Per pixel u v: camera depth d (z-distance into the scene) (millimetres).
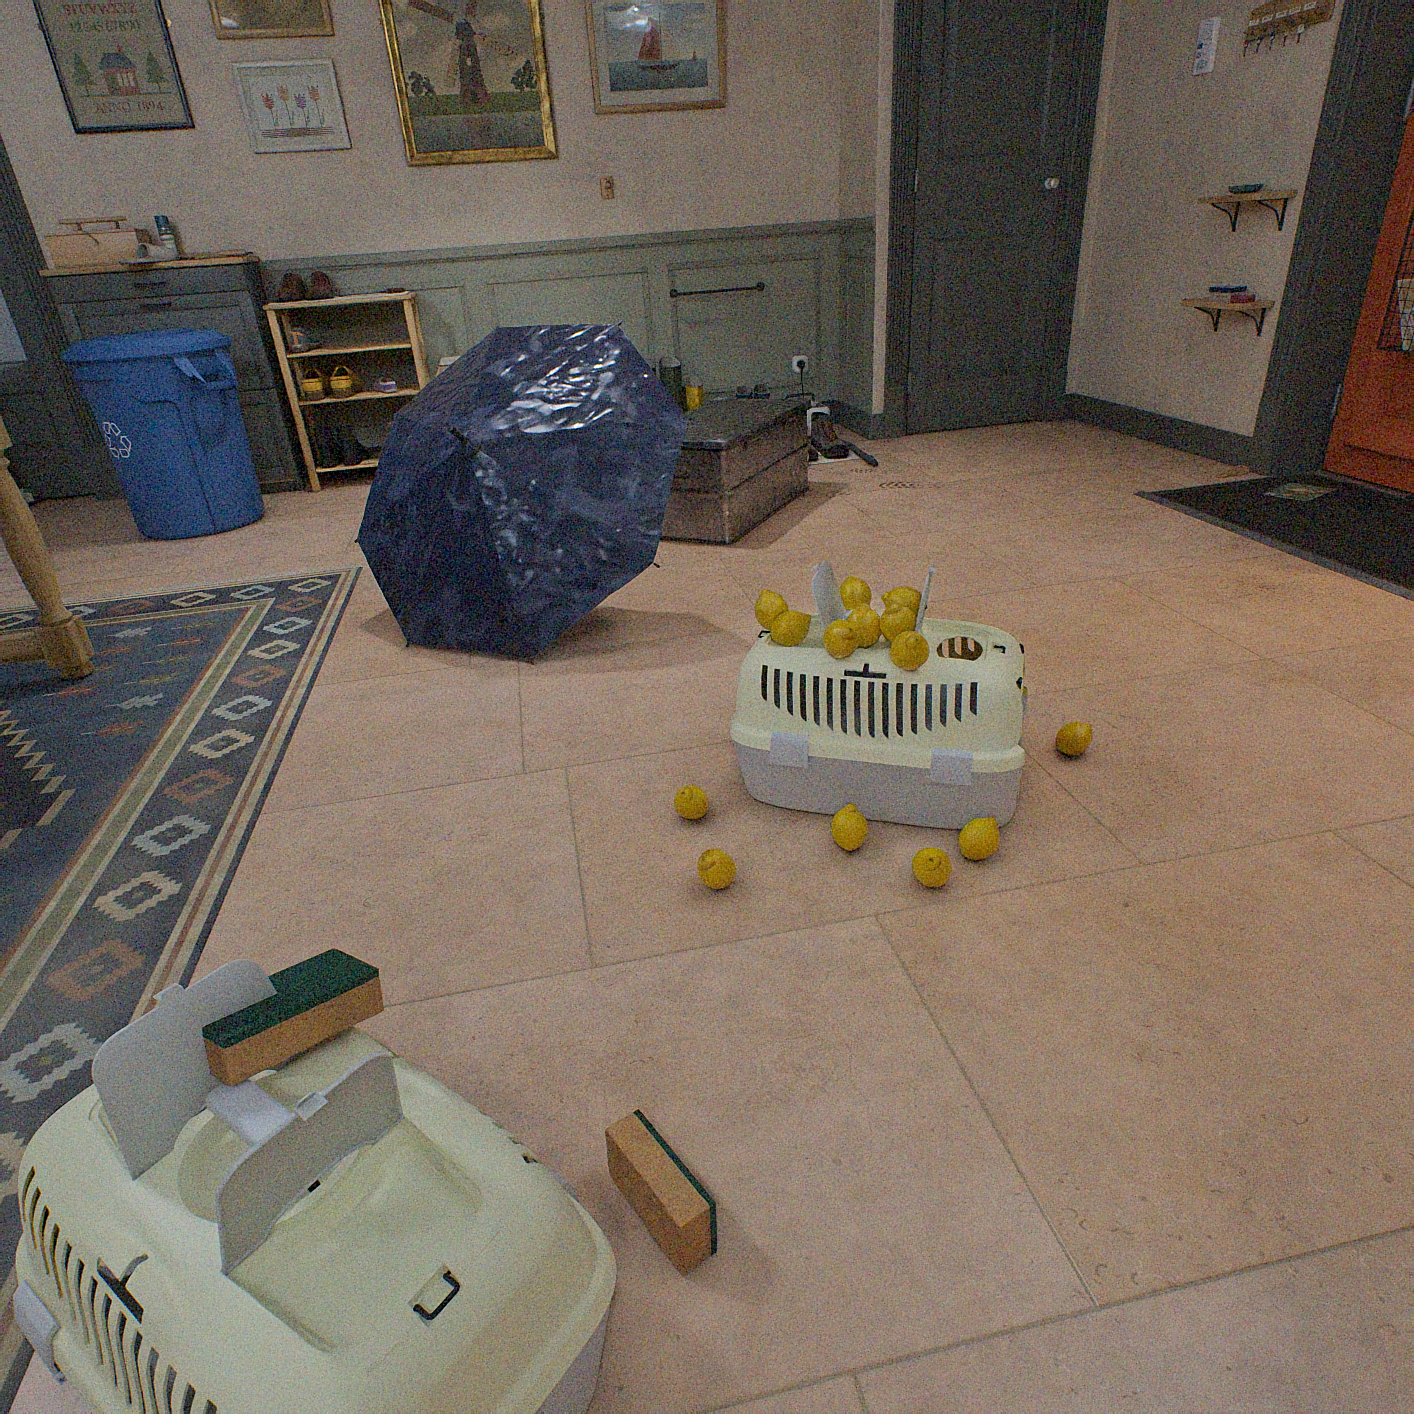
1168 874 1479
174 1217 725
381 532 2589
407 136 4051
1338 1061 1143
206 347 3508
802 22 4174
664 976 1348
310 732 2121
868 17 3902
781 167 4411
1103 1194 1009
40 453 4436
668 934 1428
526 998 1327
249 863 1672
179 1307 672
